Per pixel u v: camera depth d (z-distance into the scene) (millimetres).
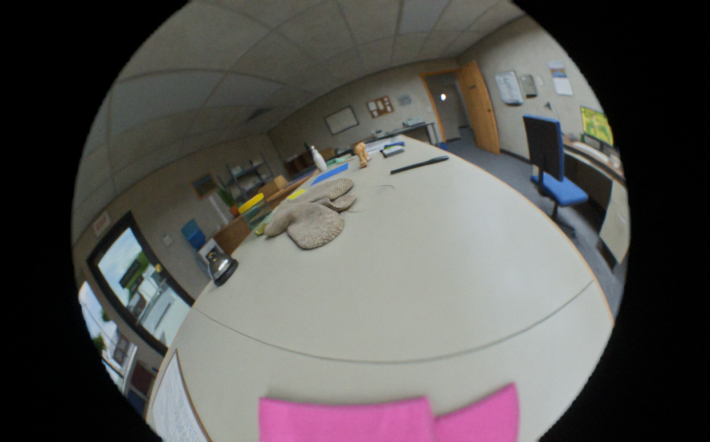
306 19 497
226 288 250
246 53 625
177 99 505
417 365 67
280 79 1463
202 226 1827
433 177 256
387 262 149
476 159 2419
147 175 880
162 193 1170
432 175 265
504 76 888
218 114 1333
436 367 61
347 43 1112
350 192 371
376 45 1275
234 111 1567
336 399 64
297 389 75
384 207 241
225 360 107
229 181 2212
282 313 147
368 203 277
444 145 2838
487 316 67
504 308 63
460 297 89
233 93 1134
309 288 164
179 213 1456
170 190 1305
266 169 3448
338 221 248
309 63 1362
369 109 3005
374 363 80
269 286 197
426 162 317
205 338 145
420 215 185
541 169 517
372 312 113
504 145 1995
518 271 73
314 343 107
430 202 198
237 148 2645
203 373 89
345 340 101
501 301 68
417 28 795
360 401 59
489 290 79
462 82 1978
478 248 110
